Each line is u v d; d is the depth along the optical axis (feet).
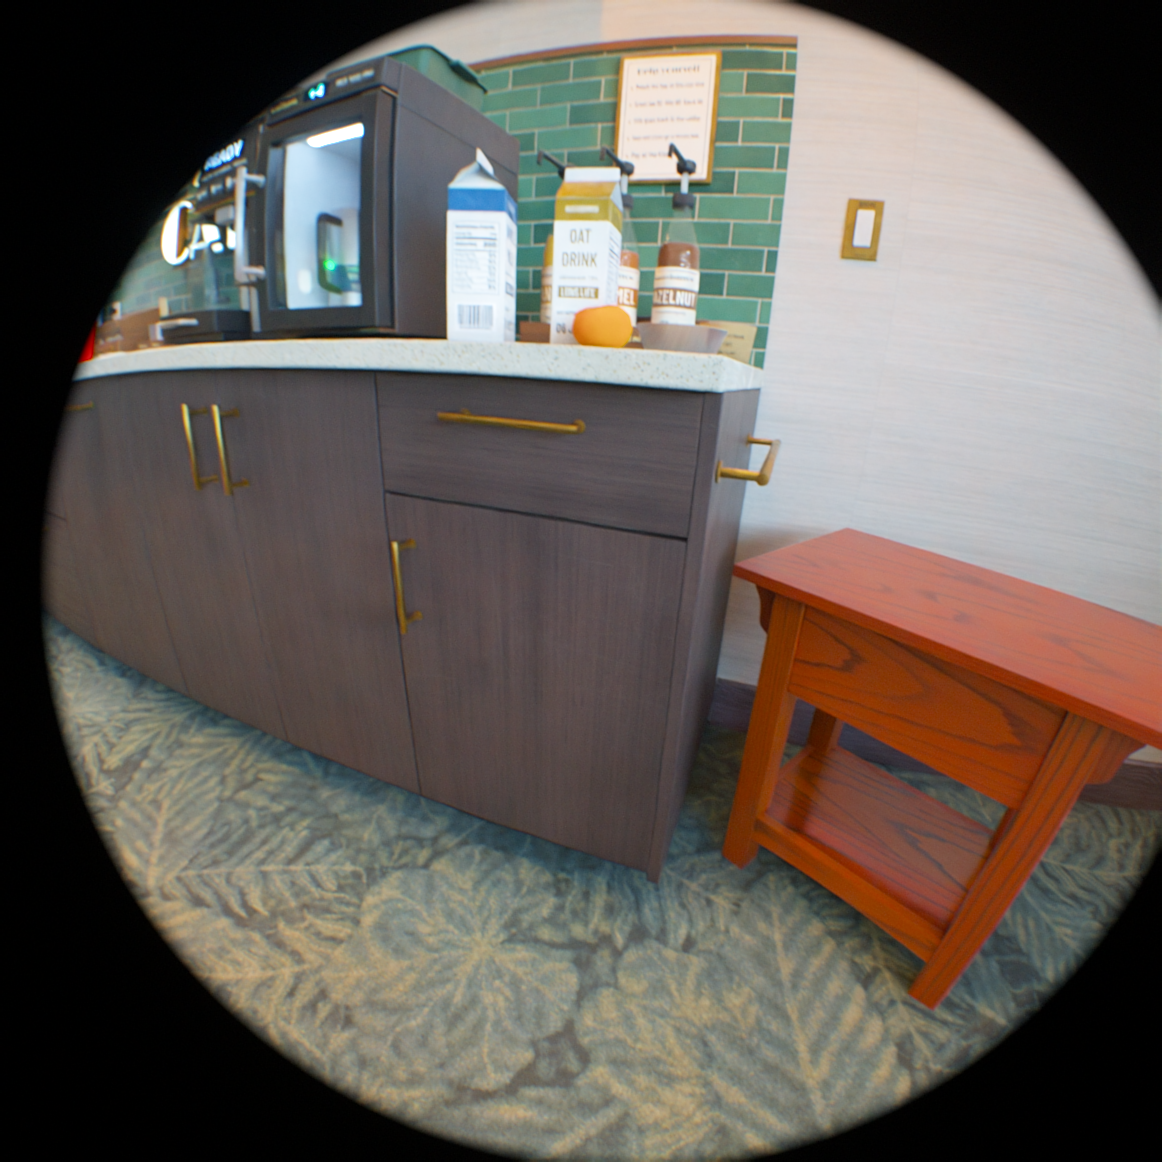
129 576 3.498
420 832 3.287
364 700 3.015
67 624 4.365
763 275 3.303
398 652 2.779
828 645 2.473
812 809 3.141
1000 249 2.848
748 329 2.523
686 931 2.803
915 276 3.060
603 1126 1.849
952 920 2.413
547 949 2.644
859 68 2.690
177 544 3.131
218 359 2.308
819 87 2.813
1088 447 3.060
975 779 2.062
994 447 3.255
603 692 2.452
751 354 3.499
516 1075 2.034
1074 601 2.489
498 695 2.662
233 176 2.494
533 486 2.189
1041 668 1.803
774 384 3.552
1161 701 1.598
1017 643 1.989
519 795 2.881
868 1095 1.947
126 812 2.964
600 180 1.986
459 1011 2.283
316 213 2.426
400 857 3.088
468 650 2.617
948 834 2.964
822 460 3.628
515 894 2.943
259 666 3.261
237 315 2.746
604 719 2.506
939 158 2.767
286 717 3.360
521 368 1.877
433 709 2.850
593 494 2.119
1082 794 3.776
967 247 2.906
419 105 2.027
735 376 1.971
